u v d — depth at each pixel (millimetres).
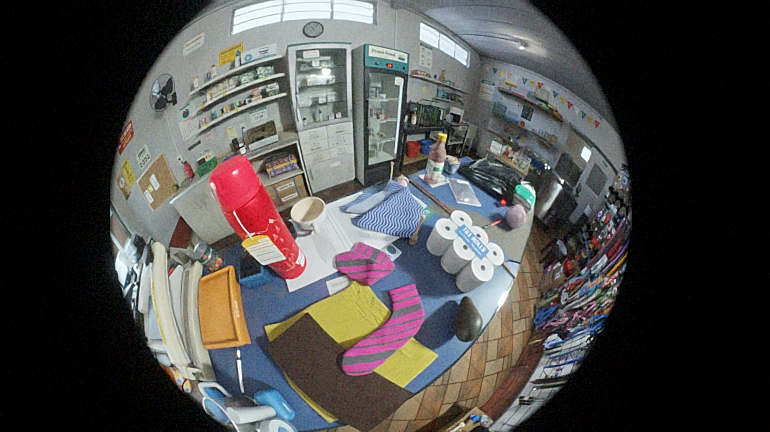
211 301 186
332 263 355
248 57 562
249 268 268
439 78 1965
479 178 610
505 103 2097
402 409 360
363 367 166
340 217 467
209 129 844
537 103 1306
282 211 1713
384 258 359
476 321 181
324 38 897
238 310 200
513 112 2035
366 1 599
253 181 168
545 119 1321
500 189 531
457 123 2358
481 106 2748
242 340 148
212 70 394
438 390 450
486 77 2101
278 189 1541
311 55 827
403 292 297
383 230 428
